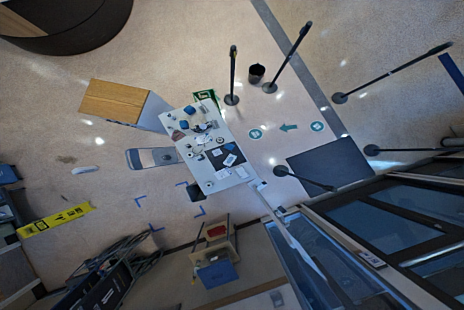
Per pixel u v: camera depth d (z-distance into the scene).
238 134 1.958
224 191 1.928
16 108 1.964
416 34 2.016
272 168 1.941
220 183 1.199
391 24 2.020
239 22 2.017
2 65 1.986
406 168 1.940
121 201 1.921
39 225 1.434
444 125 1.968
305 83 1.986
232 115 1.967
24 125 1.956
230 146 1.107
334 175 1.932
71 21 1.617
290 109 1.972
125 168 1.937
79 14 1.606
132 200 1.921
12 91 1.973
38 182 1.928
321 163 1.938
